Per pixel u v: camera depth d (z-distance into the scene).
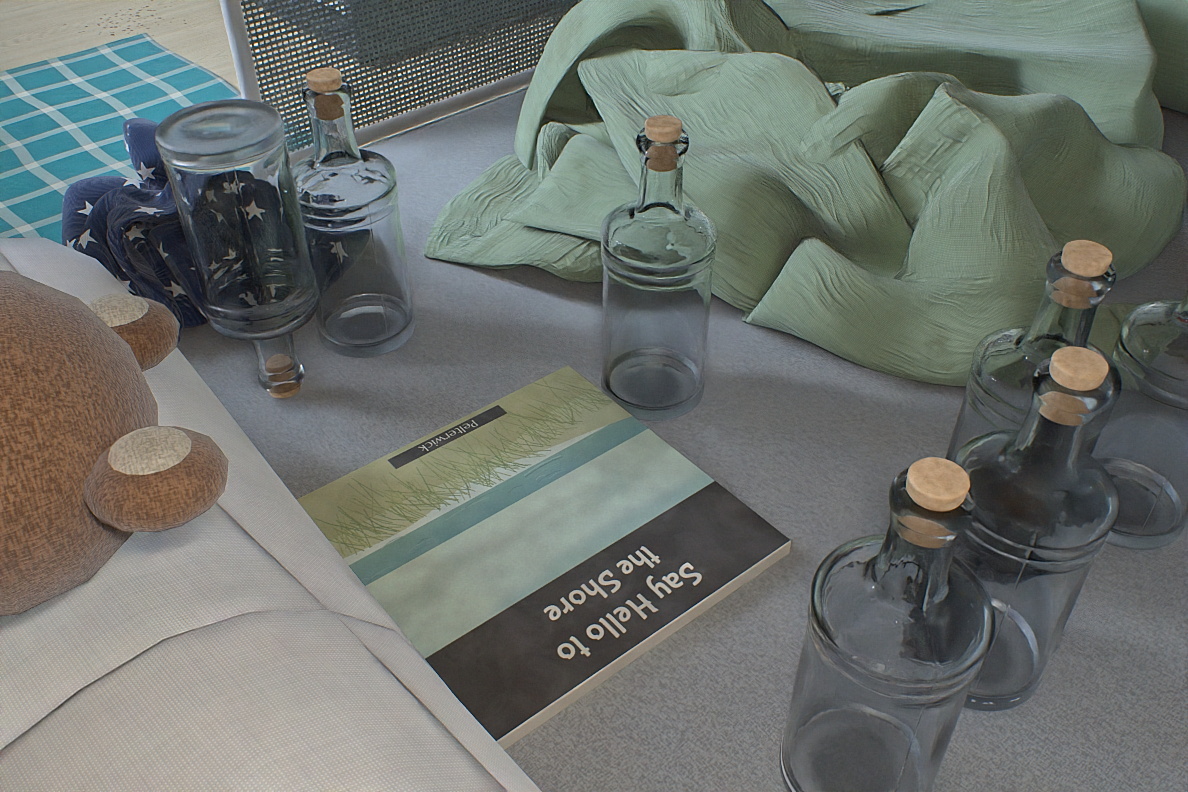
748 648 0.555
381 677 0.337
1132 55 0.855
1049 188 0.803
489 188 0.934
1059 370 0.422
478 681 0.527
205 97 2.169
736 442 0.679
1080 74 0.848
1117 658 0.550
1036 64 0.857
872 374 0.733
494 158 0.983
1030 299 0.678
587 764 0.504
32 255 0.555
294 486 0.650
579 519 0.613
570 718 0.523
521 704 0.517
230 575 0.365
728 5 0.836
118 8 2.593
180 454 0.285
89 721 0.304
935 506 0.369
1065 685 0.537
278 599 0.360
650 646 0.553
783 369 0.737
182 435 0.292
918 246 0.709
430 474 0.642
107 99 2.170
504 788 0.308
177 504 0.280
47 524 0.279
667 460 0.651
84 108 2.137
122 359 0.309
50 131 2.057
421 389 0.722
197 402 0.491
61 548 0.284
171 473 0.281
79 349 0.291
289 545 0.411
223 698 0.304
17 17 2.549
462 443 0.663
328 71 0.652
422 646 0.544
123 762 0.290
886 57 0.881
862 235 0.748
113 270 0.745
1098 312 0.709
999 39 0.901
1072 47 0.875
